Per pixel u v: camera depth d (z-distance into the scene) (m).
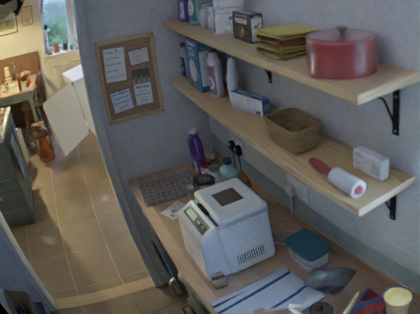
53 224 2.317
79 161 3.497
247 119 1.508
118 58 1.794
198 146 2.005
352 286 1.289
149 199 1.738
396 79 0.977
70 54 4.999
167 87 2.037
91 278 1.879
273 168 1.746
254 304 1.158
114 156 1.826
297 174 1.139
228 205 1.339
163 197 1.778
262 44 1.232
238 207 1.332
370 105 1.194
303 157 1.225
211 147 2.290
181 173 2.032
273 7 1.491
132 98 1.879
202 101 1.683
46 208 2.499
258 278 1.307
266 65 1.146
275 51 1.177
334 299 1.218
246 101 1.554
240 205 1.346
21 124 4.095
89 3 1.638
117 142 1.837
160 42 1.973
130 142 1.897
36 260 1.760
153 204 1.704
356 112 1.247
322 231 1.543
